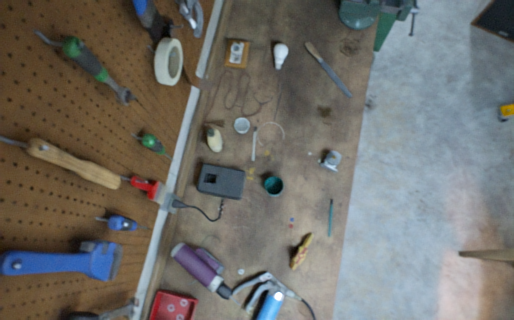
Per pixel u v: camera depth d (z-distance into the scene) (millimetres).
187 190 1455
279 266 1383
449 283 2209
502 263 2229
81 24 607
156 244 1301
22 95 509
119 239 920
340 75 1554
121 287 993
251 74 1563
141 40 830
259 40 1599
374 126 2441
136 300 973
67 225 680
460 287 2203
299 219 1421
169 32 910
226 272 1381
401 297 2196
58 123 598
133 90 838
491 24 2490
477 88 2488
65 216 668
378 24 2274
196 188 1456
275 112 1522
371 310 2183
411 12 1527
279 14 1626
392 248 2262
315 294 1358
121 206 894
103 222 818
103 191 790
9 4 459
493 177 2349
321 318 1338
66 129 621
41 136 564
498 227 2278
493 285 2201
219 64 1576
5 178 508
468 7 2630
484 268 2224
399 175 2364
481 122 2433
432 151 2395
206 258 1319
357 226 2296
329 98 1531
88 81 663
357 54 1574
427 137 2417
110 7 681
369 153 2400
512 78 2500
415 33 2591
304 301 1308
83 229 739
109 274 775
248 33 1607
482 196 2323
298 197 1440
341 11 1573
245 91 1540
